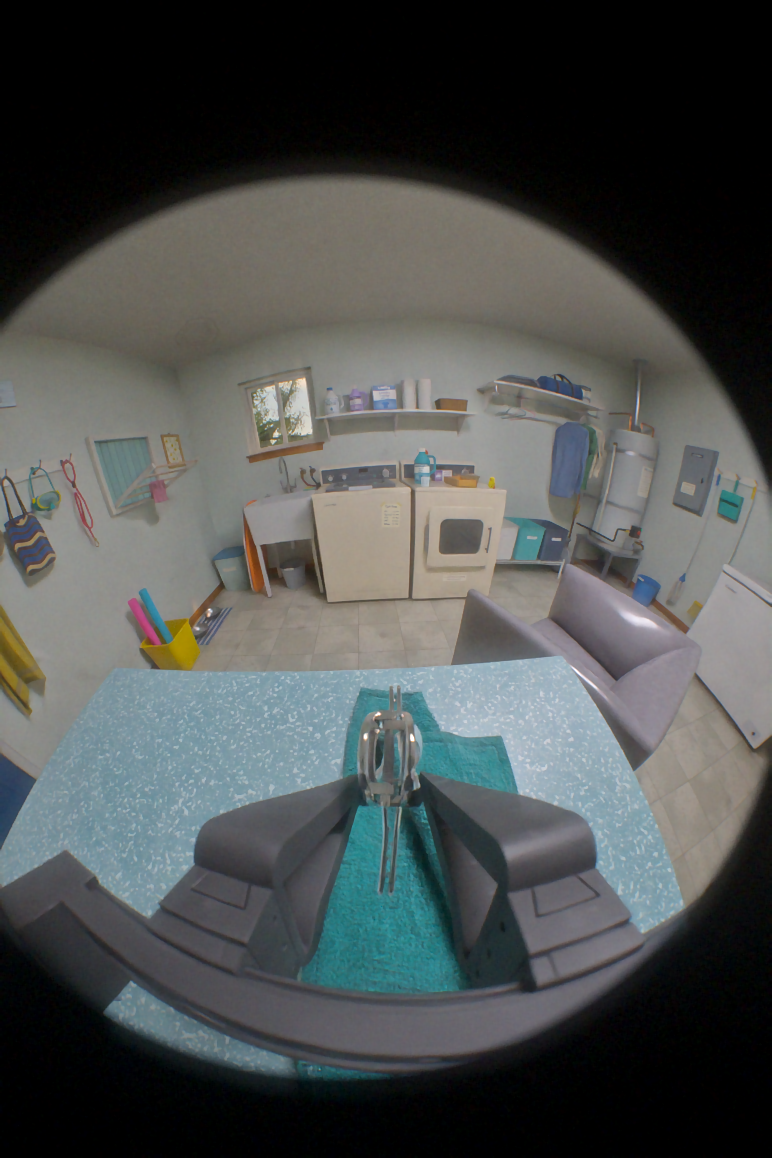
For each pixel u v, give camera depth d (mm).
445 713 250
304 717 269
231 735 256
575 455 1423
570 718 208
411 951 88
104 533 1197
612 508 1580
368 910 116
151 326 756
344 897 125
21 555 629
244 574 2514
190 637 1697
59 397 618
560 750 185
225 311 883
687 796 418
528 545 2000
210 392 1665
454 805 55
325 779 210
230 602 2431
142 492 1363
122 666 1362
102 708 293
